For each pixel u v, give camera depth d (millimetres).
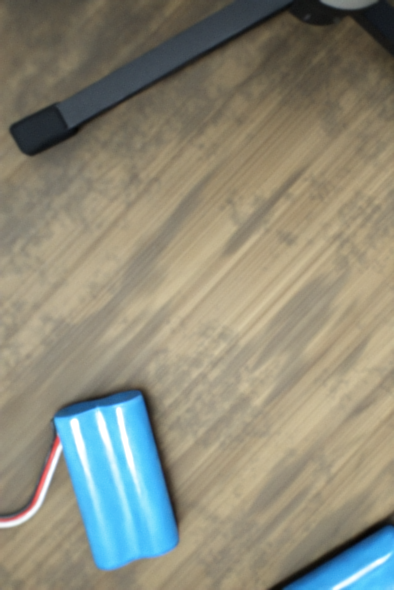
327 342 290
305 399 291
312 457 296
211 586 296
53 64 257
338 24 272
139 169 267
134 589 290
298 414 292
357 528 304
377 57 277
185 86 266
